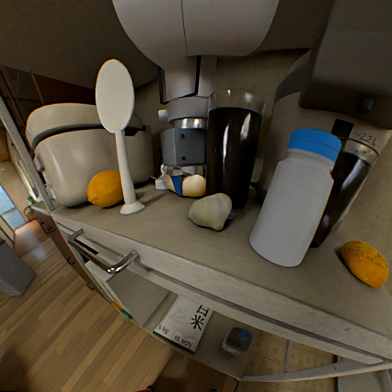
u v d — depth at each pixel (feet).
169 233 0.447
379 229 0.731
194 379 2.119
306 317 0.274
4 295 2.615
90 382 1.747
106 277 1.332
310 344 0.377
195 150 0.527
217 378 2.139
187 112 0.351
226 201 0.377
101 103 0.242
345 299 0.265
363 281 0.301
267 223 0.321
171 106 0.341
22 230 7.809
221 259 0.360
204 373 2.210
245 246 0.411
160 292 2.602
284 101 0.286
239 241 0.429
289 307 0.283
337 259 0.408
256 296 0.313
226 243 0.416
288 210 0.258
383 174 0.477
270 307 0.315
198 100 0.312
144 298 2.146
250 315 0.427
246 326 2.500
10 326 1.960
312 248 0.444
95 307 3.034
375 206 0.657
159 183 0.943
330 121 0.223
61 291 3.233
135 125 0.665
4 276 2.152
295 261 0.333
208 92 0.294
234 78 0.543
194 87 0.267
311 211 0.232
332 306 0.252
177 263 0.372
